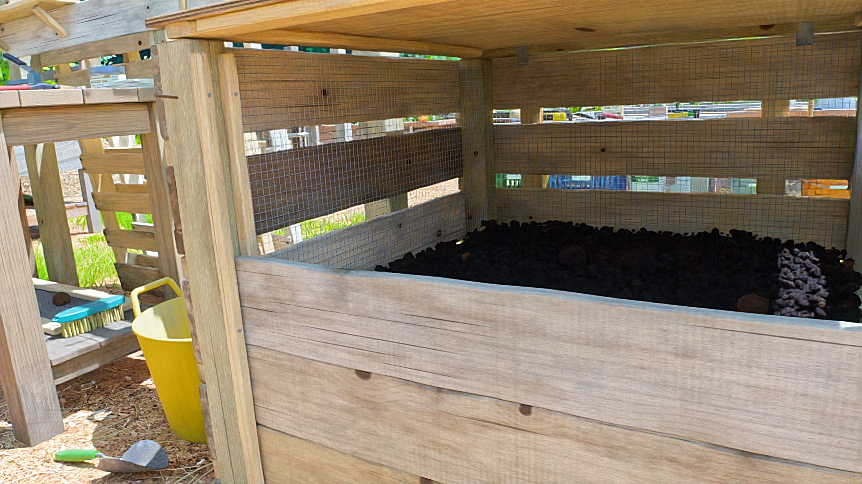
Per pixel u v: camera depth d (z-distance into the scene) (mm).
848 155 1288
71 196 6498
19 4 2013
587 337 647
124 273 2738
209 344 946
